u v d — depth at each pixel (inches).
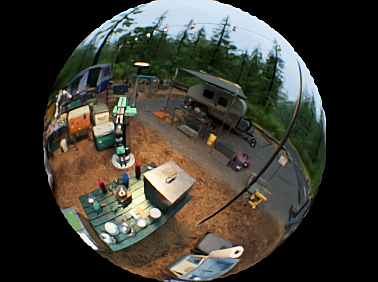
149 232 23.55
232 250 11.50
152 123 137.58
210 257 14.80
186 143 122.85
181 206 35.53
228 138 168.93
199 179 85.64
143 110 163.63
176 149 109.16
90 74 204.96
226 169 104.94
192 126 164.04
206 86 176.27
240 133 210.49
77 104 67.71
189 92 200.20
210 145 132.11
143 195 34.63
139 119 136.73
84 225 10.81
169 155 99.15
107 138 74.26
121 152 28.82
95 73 214.50
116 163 70.00
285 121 880.01
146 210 30.16
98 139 66.89
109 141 77.36
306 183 126.48
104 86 214.83
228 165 111.29
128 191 30.49
